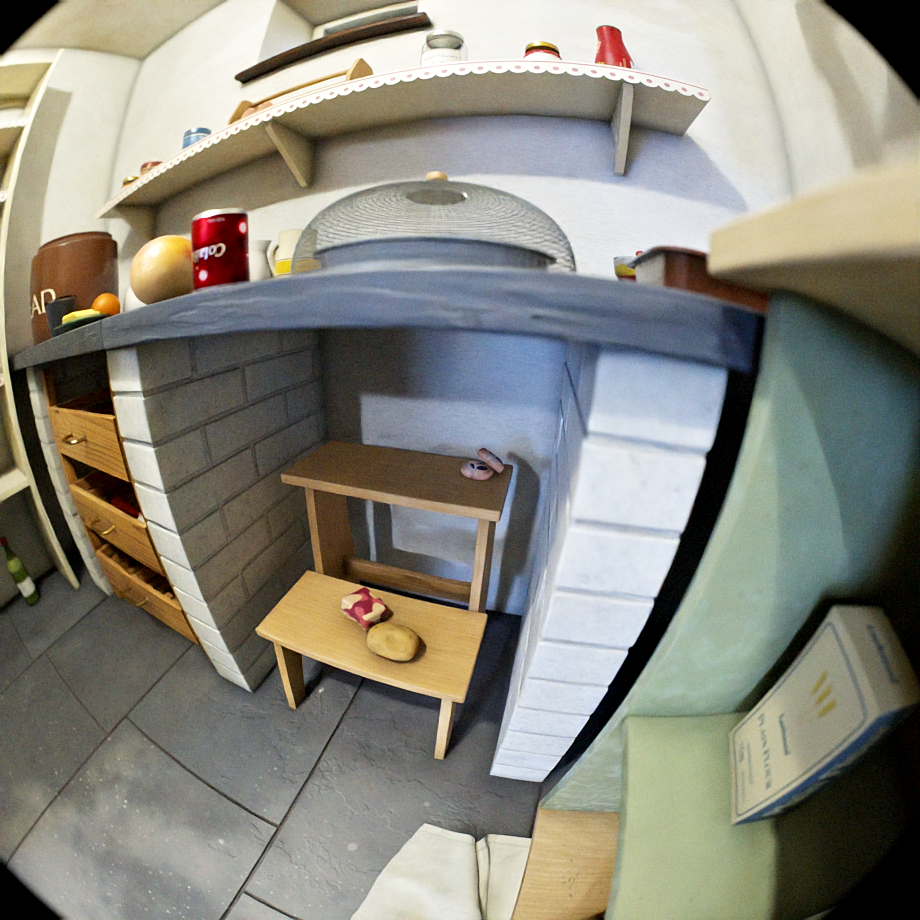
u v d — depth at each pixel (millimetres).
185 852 279
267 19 454
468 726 670
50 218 606
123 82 521
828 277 75
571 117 500
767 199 433
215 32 473
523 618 831
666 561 296
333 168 662
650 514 285
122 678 610
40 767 247
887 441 122
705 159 451
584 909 216
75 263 511
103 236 569
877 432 125
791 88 207
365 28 439
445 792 522
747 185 439
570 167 552
